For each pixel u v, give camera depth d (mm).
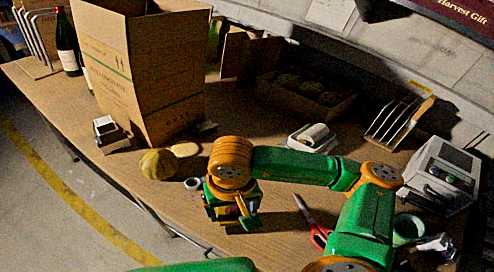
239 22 815
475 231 813
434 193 694
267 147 291
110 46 260
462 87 840
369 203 297
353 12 712
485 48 705
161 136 500
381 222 279
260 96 783
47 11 274
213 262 143
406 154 942
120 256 769
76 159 861
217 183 281
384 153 889
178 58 384
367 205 292
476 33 501
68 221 691
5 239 427
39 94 352
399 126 960
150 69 339
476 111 848
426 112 964
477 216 872
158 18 265
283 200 590
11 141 619
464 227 801
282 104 788
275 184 610
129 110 397
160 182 460
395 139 904
